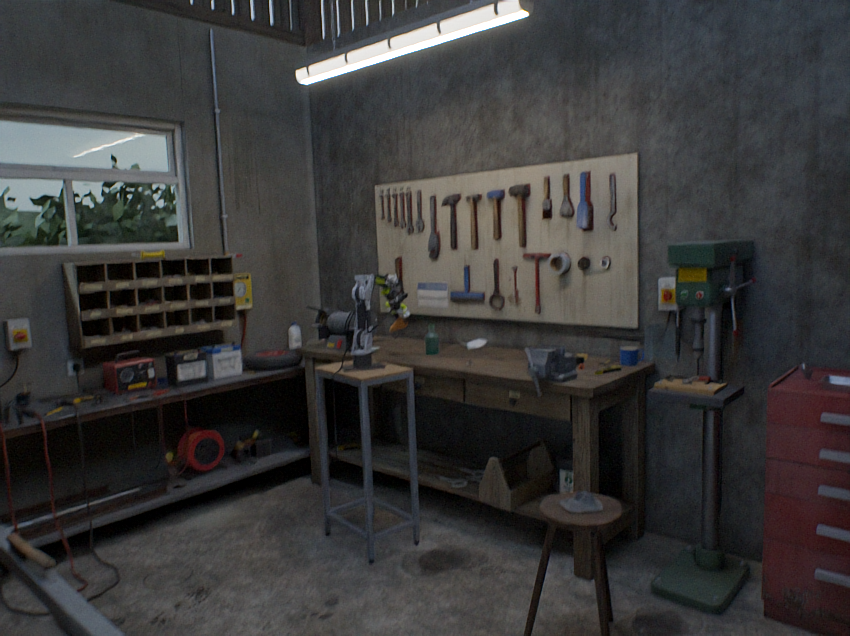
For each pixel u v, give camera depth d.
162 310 3.786
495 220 3.684
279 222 4.607
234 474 3.894
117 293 3.767
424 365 3.350
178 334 3.868
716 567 2.822
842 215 2.600
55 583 1.541
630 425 3.188
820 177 2.637
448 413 4.163
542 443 3.489
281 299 4.651
